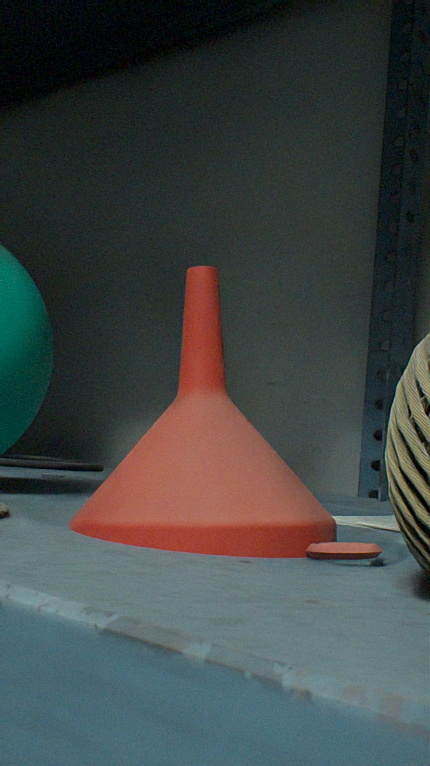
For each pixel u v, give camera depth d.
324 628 0.139
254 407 0.759
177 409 0.261
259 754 0.112
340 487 0.691
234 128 0.813
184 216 0.844
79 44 0.943
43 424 0.956
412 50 0.627
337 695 0.106
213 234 0.816
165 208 0.864
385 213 0.667
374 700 0.103
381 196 0.671
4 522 0.255
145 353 0.859
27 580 0.159
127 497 0.237
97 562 0.190
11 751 0.145
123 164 0.915
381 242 0.666
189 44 0.867
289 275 0.749
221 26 0.840
